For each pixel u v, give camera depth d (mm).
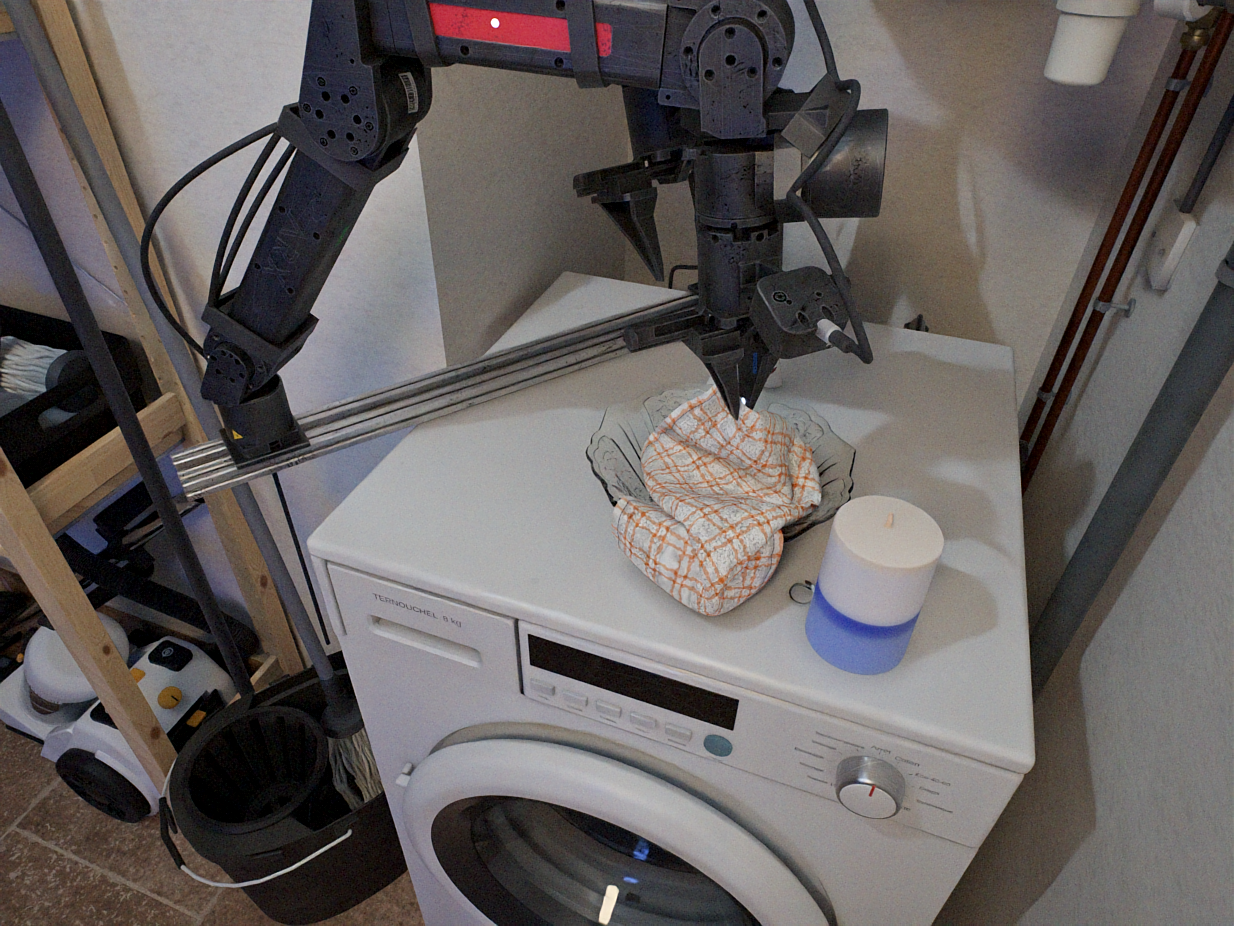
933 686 585
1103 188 1137
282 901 1173
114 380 908
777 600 650
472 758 753
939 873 663
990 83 1113
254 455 754
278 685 1263
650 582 665
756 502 642
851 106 441
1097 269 969
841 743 602
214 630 1171
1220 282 551
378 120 511
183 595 1297
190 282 1005
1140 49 1033
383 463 790
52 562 942
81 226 1017
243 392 704
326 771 1408
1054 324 1264
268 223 601
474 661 728
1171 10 518
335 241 613
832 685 585
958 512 734
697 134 559
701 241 526
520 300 1083
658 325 545
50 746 1375
